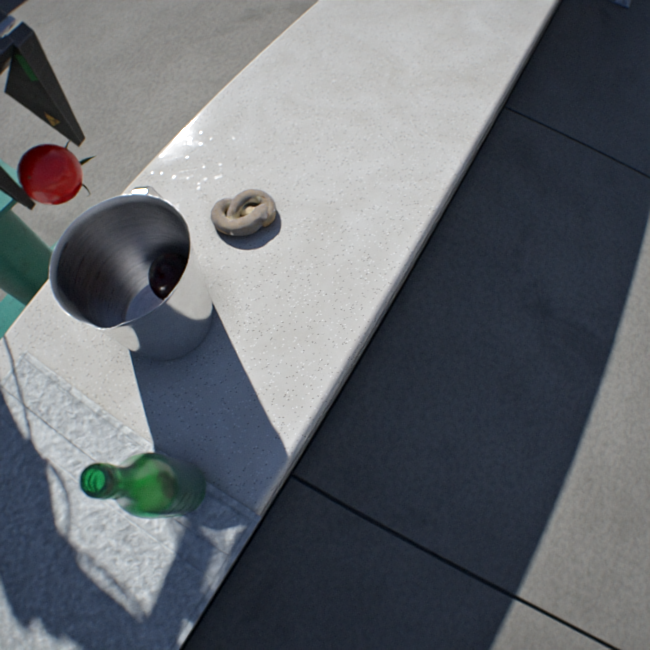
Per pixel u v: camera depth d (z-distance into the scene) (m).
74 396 0.526
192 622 0.436
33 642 0.423
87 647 0.423
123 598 0.443
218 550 0.464
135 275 0.558
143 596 0.444
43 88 0.293
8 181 0.293
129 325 0.407
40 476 0.490
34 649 0.420
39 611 0.435
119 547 0.463
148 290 0.581
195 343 0.537
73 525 0.470
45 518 0.472
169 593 0.446
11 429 0.509
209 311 0.539
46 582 0.447
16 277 0.798
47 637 0.425
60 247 0.429
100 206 0.445
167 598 0.444
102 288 0.512
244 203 0.610
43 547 0.460
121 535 0.468
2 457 0.497
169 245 0.523
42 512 0.475
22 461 0.495
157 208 0.458
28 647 0.421
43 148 0.303
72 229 0.436
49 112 0.320
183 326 0.477
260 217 0.596
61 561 0.455
